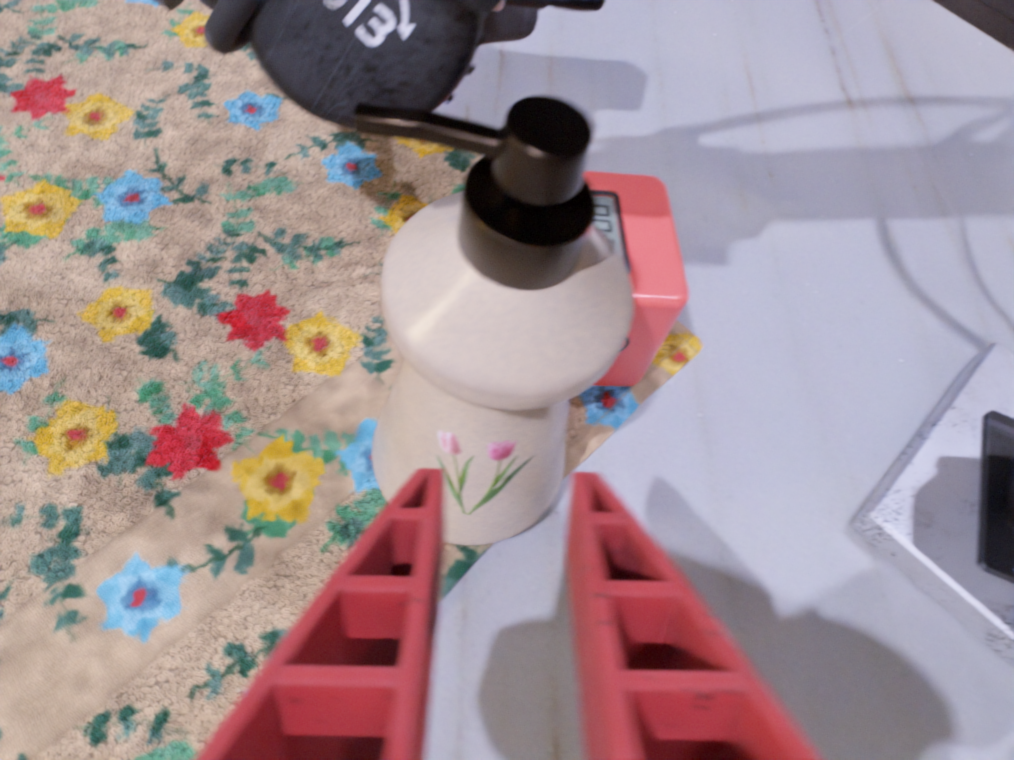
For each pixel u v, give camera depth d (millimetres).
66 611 254
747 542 309
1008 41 1943
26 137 354
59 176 345
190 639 256
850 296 387
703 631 91
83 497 274
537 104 157
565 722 264
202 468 286
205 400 301
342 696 83
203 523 276
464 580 284
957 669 295
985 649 301
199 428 294
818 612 298
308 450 297
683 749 88
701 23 488
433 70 181
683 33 480
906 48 510
